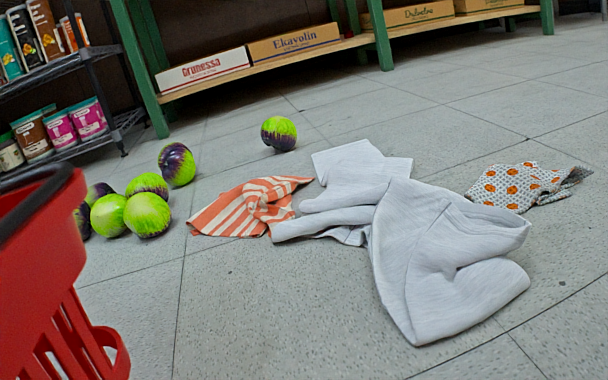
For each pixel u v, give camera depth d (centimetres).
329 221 46.5
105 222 59.7
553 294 29.5
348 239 45.8
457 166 56.3
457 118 75.0
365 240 45.0
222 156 90.1
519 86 85.5
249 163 80.6
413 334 30.2
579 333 25.0
